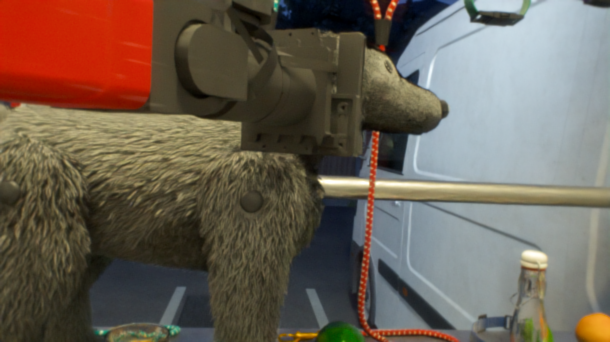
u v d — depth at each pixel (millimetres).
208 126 568
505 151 2176
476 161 2433
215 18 274
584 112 1681
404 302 3361
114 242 545
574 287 1643
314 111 406
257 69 324
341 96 414
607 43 1624
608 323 842
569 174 1705
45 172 497
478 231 2354
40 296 497
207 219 522
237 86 286
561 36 1905
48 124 548
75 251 506
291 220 525
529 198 967
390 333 894
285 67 362
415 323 3131
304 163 587
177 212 540
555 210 1761
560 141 1804
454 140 2735
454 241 2619
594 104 1638
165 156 541
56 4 196
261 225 511
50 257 494
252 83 318
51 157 504
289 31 420
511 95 2204
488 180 2286
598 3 827
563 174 1737
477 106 2522
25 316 498
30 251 494
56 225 498
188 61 246
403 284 3352
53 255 497
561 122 1817
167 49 242
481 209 2316
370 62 578
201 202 521
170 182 535
